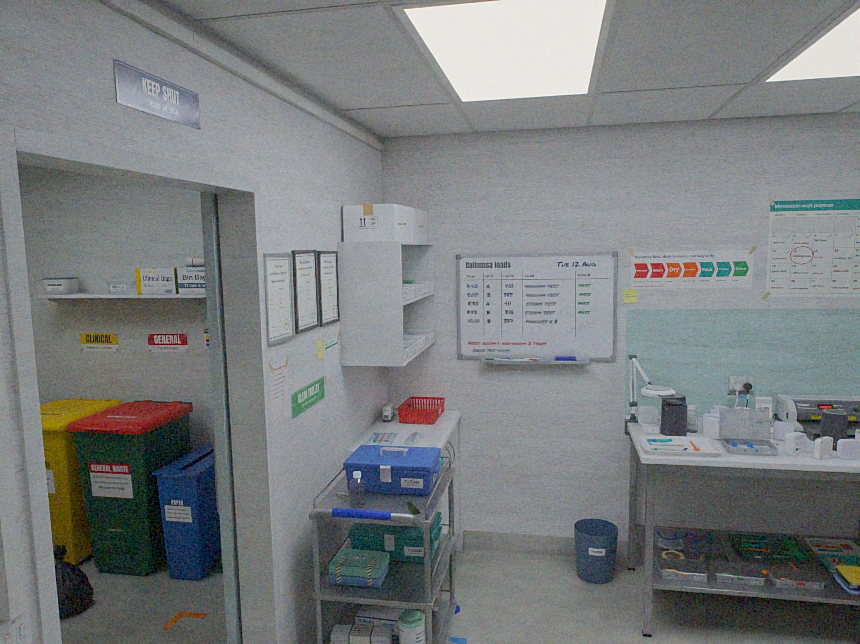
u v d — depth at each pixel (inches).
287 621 96.93
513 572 145.28
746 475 113.70
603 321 142.44
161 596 138.13
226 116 78.34
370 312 118.39
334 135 116.60
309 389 104.91
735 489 141.58
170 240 161.25
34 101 49.48
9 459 46.16
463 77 95.82
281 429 94.50
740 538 136.65
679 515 144.65
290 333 96.79
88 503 145.96
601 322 142.55
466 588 138.87
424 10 68.50
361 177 132.92
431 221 147.70
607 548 138.18
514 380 148.34
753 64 92.77
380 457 106.47
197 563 143.43
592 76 96.46
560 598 134.19
